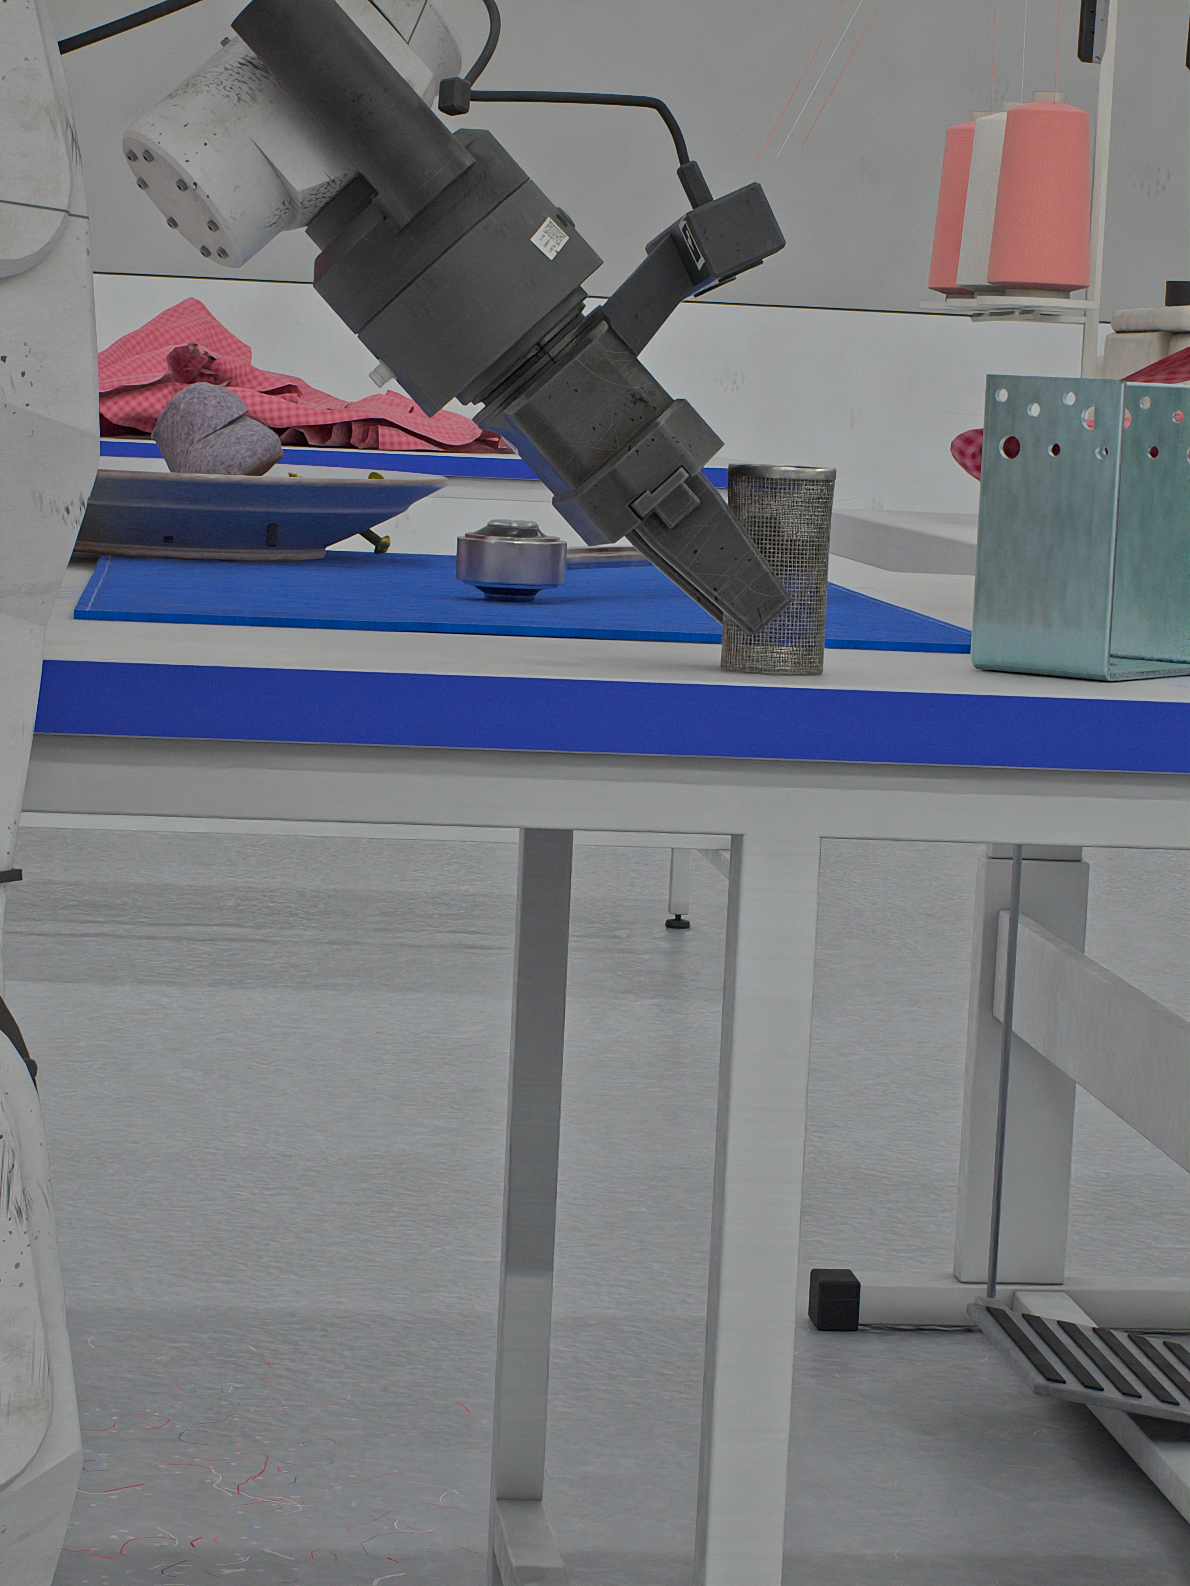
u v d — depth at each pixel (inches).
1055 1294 136.93
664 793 54.14
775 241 53.02
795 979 54.68
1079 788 54.81
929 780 54.54
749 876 54.42
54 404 42.55
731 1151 54.88
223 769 53.39
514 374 54.34
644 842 216.36
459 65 54.83
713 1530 55.53
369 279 53.64
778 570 54.99
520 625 61.10
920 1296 136.89
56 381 42.54
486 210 53.49
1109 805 54.89
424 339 53.75
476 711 53.05
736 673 55.20
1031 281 117.27
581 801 54.02
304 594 67.03
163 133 53.13
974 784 54.63
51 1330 43.43
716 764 54.17
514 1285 88.70
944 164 127.39
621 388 53.71
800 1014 54.75
